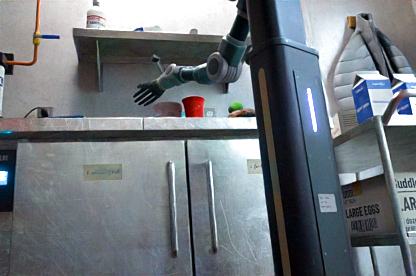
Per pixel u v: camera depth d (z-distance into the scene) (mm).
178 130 1113
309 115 721
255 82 764
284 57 733
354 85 1383
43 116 1732
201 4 2131
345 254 670
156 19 2036
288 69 728
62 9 1927
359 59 2127
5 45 1804
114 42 1783
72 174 1013
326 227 660
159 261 999
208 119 1142
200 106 1266
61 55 1854
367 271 1890
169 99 1917
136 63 1924
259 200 1113
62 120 1040
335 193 702
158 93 1627
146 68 1938
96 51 1847
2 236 981
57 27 1892
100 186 1021
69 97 1802
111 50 1850
